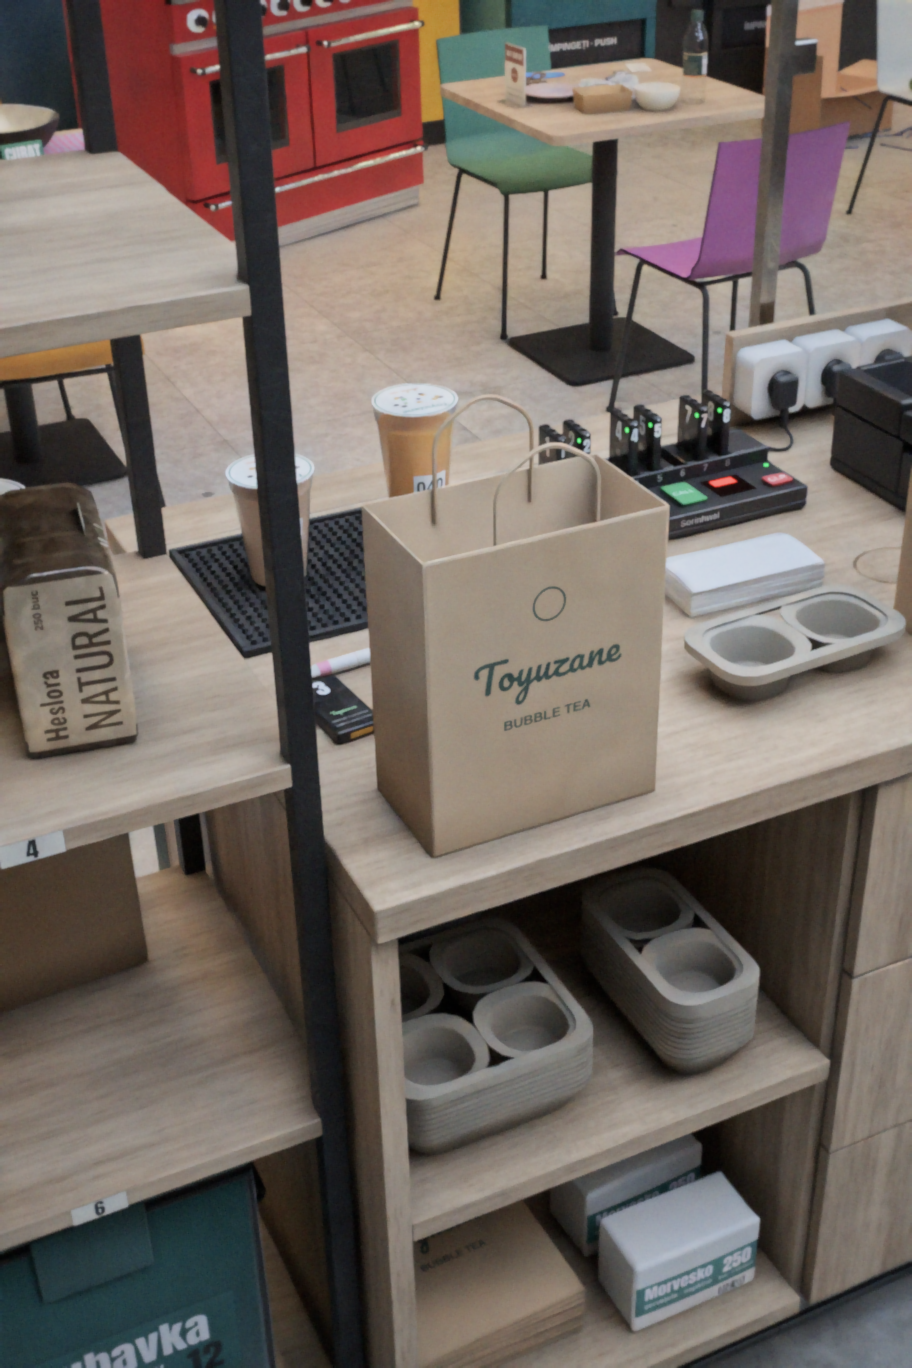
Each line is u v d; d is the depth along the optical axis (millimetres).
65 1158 1543
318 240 6014
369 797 1503
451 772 1387
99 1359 1693
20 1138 1565
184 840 1876
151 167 5656
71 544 1342
